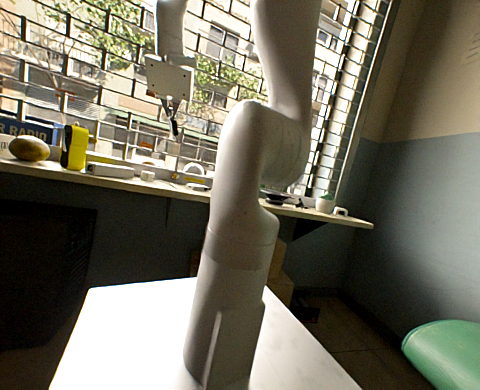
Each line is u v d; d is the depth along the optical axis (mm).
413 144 1025
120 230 842
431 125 969
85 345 238
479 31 890
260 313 232
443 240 850
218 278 213
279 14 223
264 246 216
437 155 923
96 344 241
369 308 1087
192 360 228
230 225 206
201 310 224
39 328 613
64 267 620
